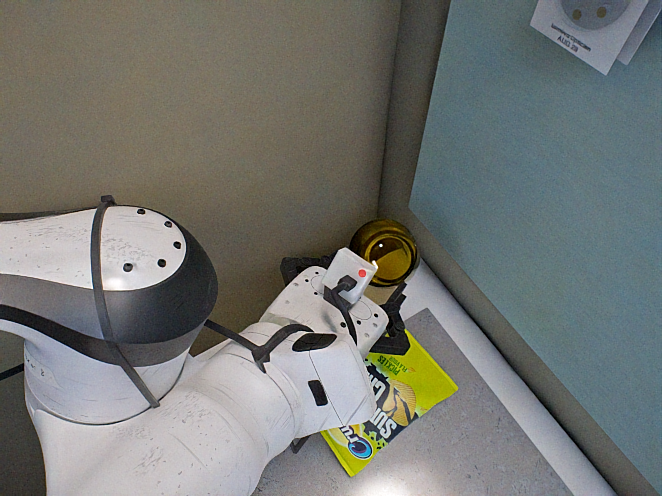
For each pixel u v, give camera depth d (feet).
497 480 1.644
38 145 1.200
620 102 0.902
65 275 0.696
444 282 2.111
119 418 0.893
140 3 1.074
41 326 0.690
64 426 0.855
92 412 0.850
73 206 1.400
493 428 1.742
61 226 0.752
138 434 0.843
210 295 0.847
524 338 1.592
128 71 1.179
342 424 1.046
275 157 1.712
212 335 2.510
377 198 2.341
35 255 0.704
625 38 0.743
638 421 1.268
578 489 1.627
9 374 1.102
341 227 2.369
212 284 0.863
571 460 1.679
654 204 0.935
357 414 1.026
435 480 1.648
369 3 1.416
